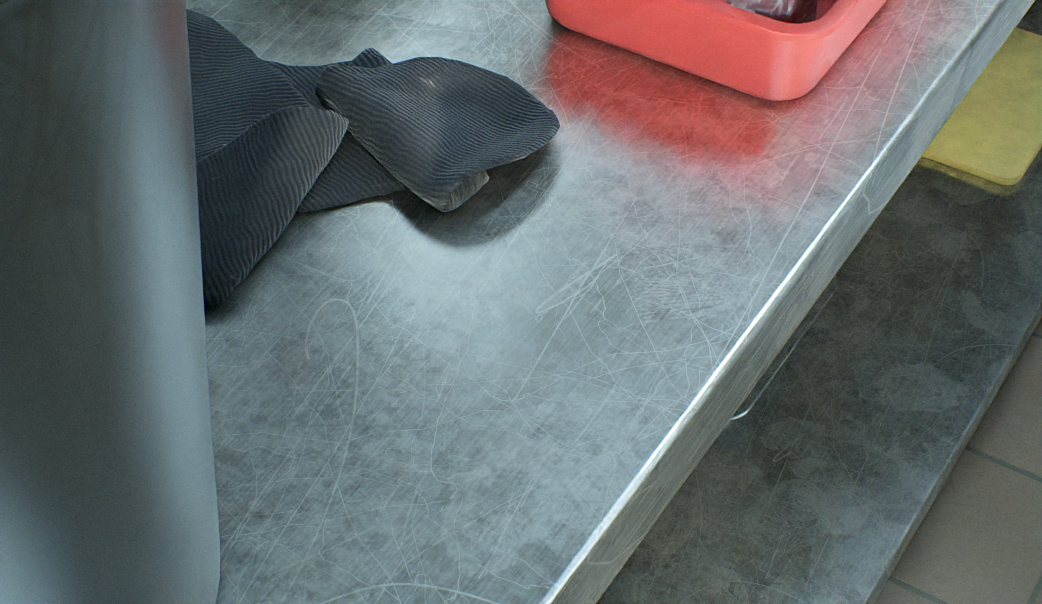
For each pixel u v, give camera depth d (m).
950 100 0.745
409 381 0.597
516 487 0.561
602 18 0.727
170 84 0.337
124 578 0.425
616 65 0.732
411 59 0.712
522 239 0.651
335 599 0.530
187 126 0.364
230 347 0.612
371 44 0.748
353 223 0.660
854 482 1.391
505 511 0.554
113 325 0.351
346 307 0.626
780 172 0.677
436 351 0.608
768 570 1.328
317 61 0.739
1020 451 1.710
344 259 0.645
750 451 1.418
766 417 1.446
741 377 0.619
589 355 0.605
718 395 0.601
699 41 0.702
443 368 0.602
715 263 0.639
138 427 0.388
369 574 0.536
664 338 0.610
